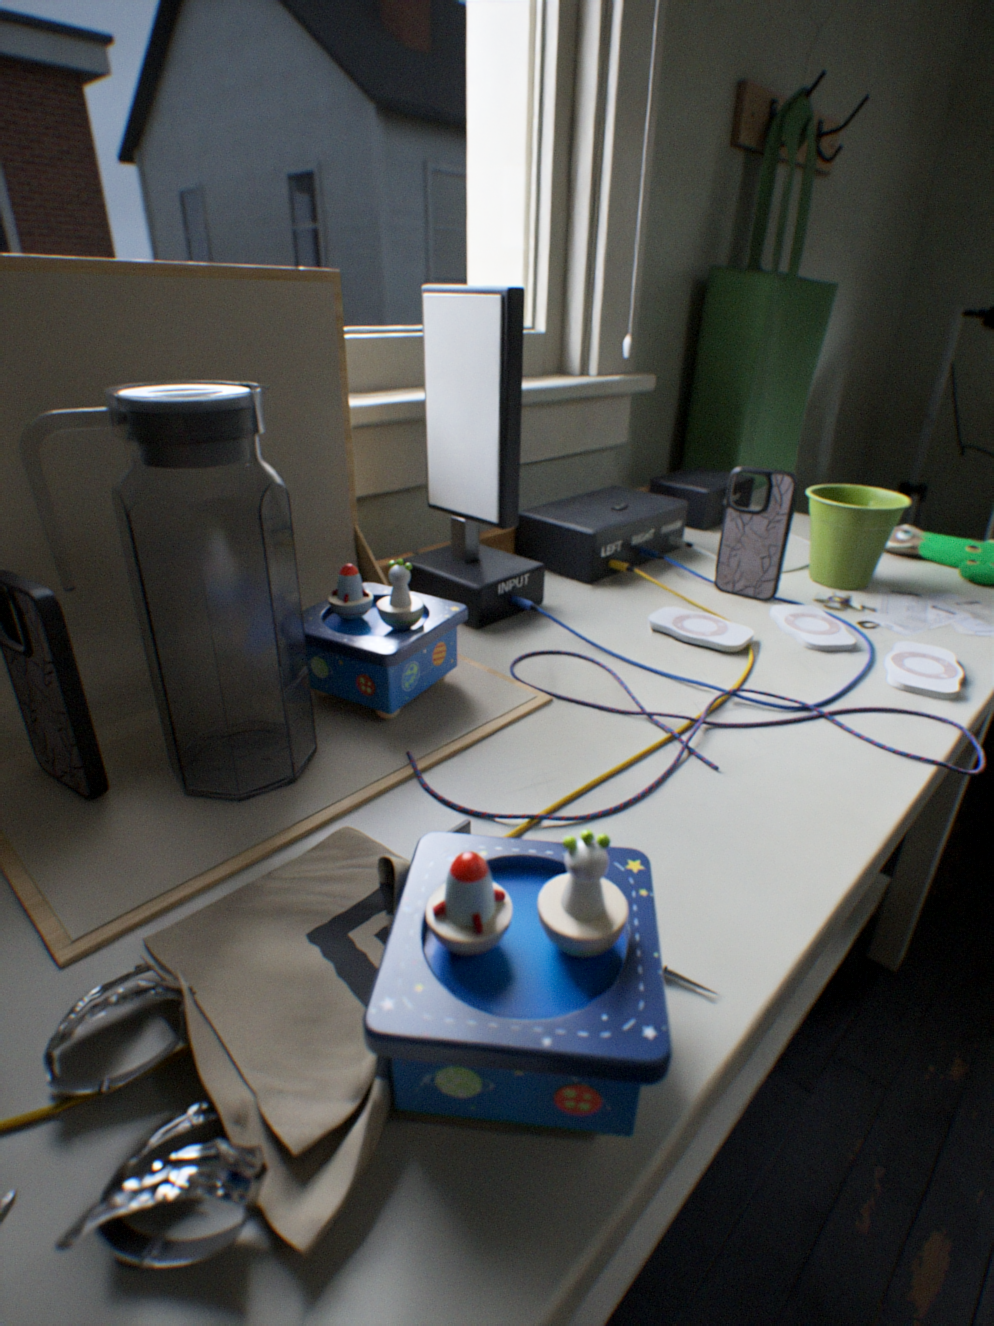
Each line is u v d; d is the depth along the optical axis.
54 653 0.440
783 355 1.450
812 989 1.073
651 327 1.239
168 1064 0.335
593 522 0.906
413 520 0.988
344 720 0.597
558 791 0.526
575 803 0.514
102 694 0.594
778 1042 0.995
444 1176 0.295
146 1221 0.278
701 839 0.482
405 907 0.328
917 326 2.051
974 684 0.688
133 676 0.614
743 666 0.712
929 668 0.699
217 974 0.369
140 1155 0.273
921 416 2.112
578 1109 0.292
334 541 0.751
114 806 0.492
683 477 1.170
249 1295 0.258
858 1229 0.927
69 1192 0.286
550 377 1.123
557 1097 0.290
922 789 0.539
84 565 0.583
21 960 0.384
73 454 0.553
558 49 0.971
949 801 1.127
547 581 0.913
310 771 0.533
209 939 0.396
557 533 0.911
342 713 0.607
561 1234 0.277
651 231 1.160
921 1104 1.073
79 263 0.518
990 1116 1.060
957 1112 1.064
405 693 0.591
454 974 0.306
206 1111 0.299
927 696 0.665
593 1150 0.305
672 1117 0.318
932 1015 1.209
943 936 1.361
